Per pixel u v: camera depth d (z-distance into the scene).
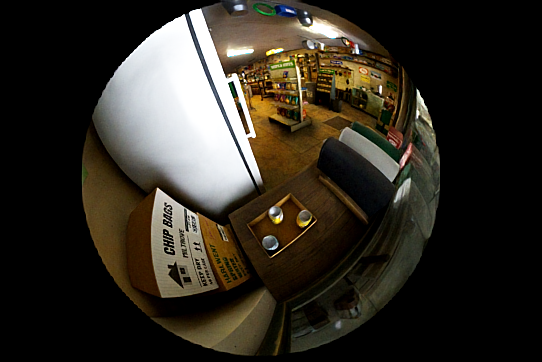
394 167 0.295
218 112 0.365
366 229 0.366
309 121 2.155
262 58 4.819
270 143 2.028
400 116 0.362
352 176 0.423
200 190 0.557
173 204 0.277
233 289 0.525
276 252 0.463
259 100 4.603
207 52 0.172
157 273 0.084
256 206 0.655
